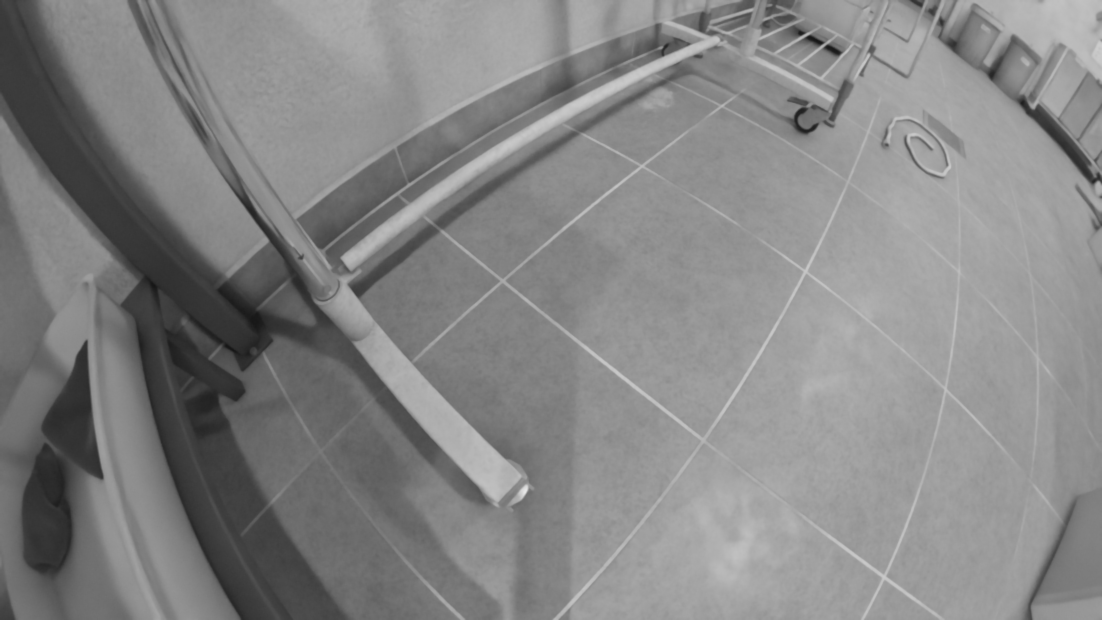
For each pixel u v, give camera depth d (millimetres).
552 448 420
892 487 389
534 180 625
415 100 527
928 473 393
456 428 320
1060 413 416
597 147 674
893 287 551
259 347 453
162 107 229
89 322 162
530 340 484
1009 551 306
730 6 1046
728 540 370
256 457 383
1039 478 357
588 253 553
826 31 1056
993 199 758
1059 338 514
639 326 498
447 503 384
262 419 409
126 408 171
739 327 502
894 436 424
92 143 168
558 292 519
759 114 778
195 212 335
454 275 528
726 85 837
